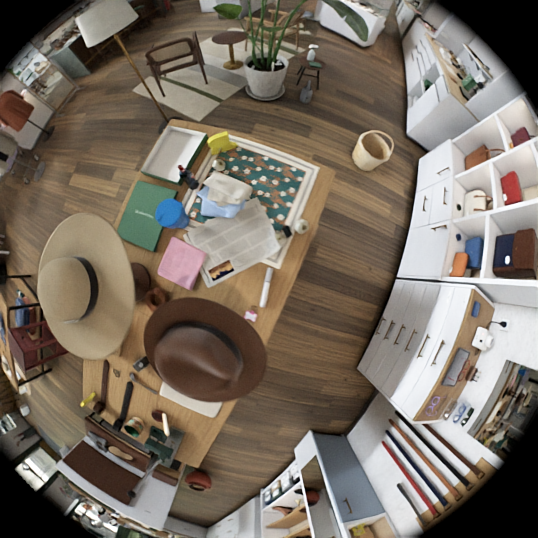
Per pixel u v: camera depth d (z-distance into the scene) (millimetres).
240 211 693
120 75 1671
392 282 1606
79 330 380
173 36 1690
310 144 1633
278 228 692
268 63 1201
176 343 352
